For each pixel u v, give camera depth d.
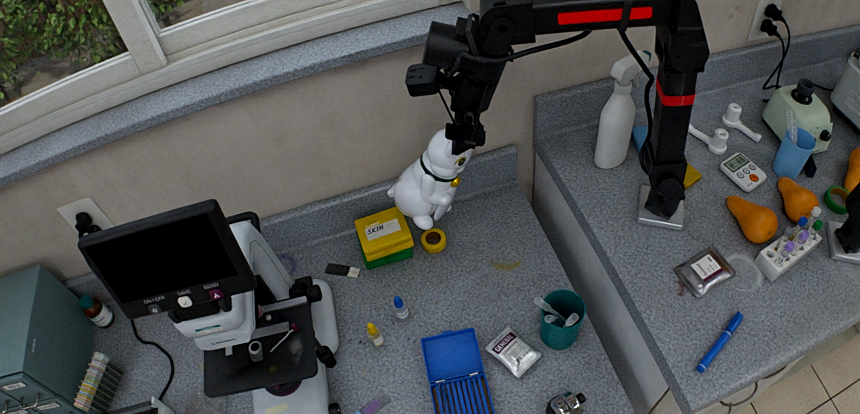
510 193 1.163
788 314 0.774
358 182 1.073
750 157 1.002
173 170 0.903
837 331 0.743
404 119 0.985
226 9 0.829
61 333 0.907
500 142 1.107
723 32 1.040
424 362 0.934
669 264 0.869
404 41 0.823
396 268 1.070
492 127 1.067
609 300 0.953
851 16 1.111
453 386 0.884
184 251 0.539
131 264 0.533
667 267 0.866
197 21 0.805
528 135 1.115
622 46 0.997
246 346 0.782
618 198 0.972
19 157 0.766
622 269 0.875
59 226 0.901
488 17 0.630
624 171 1.013
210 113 0.842
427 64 0.704
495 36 0.644
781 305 0.787
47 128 0.788
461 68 0.697
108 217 0.929
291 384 0.850
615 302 0.925
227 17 0.813
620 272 0.871
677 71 0.697
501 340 0.926
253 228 0.816
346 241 1.127
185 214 0.516
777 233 0.878
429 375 0.907
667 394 0.799
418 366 0.930
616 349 0.980
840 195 0.909
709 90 1.139
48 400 0.823
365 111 0.943
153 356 0.985
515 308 0.984
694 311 0.806
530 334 0.947
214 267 0.560
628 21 0.615
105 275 0.534
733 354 0.749
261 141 0.921
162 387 0.939
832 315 0.757
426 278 1.048
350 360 0.950
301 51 0.830
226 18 0.814
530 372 0.900
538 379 0.890
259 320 0.805
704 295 0.822
